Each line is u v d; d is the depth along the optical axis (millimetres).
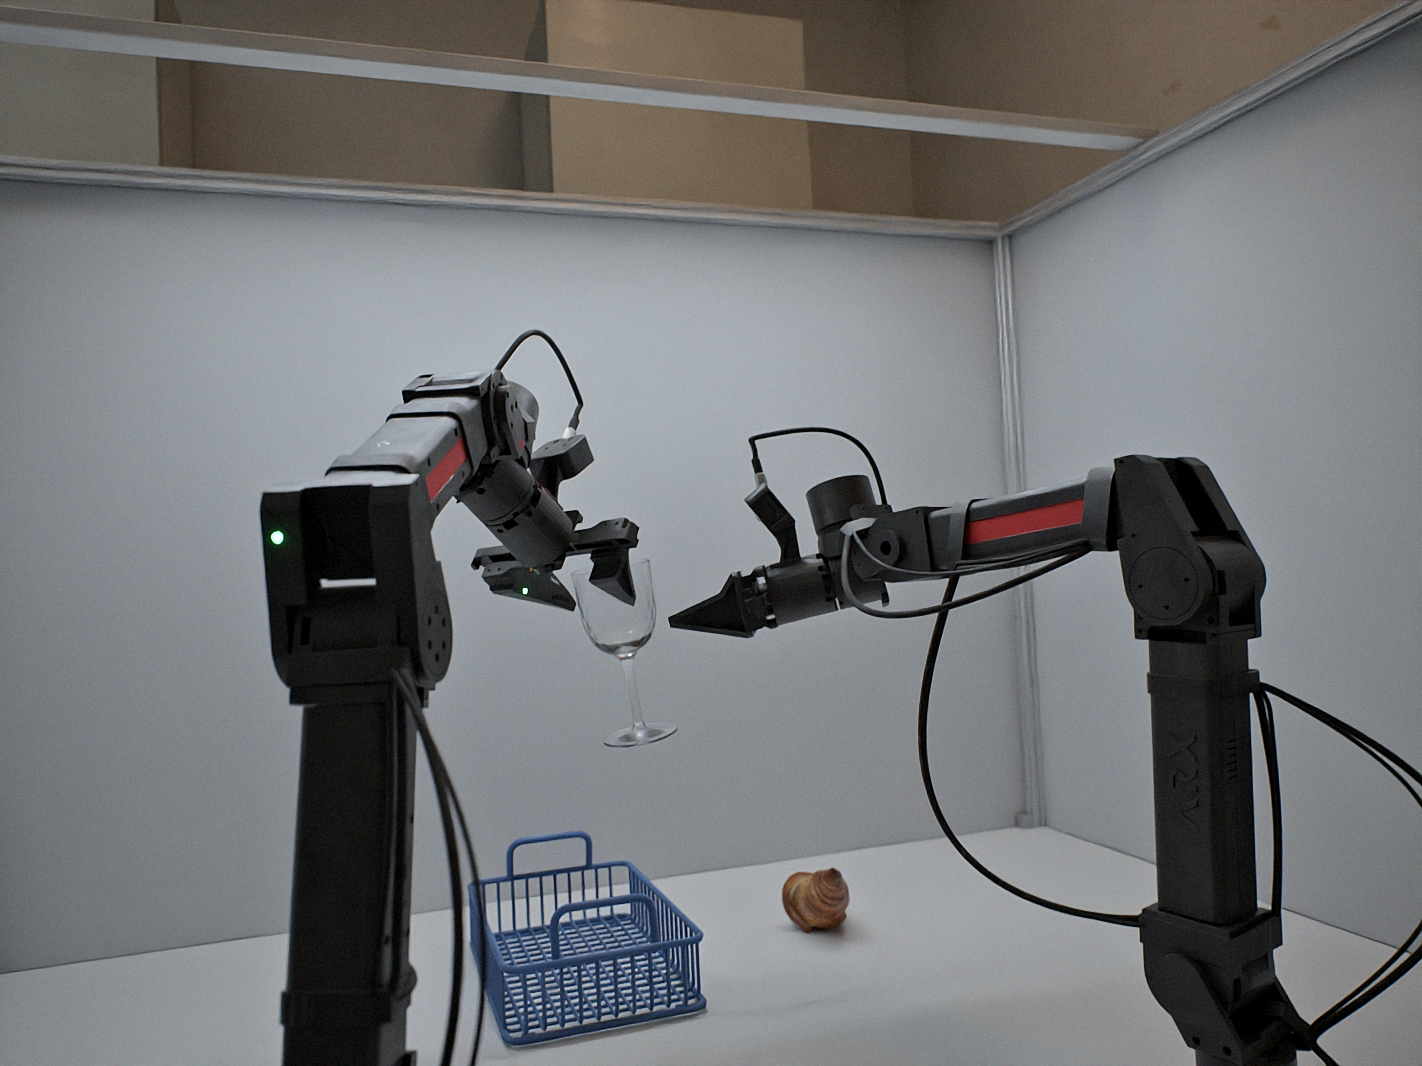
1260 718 721
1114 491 741
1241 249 1172
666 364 1413
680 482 1411
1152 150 1267
